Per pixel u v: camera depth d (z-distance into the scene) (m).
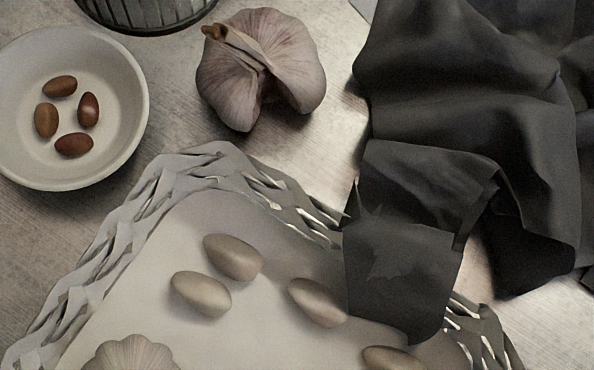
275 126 0.392
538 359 0.371
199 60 0.398
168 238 0.373
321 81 0.366
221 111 0.366
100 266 0.373
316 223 0.352
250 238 0.375
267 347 0.364
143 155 0.386
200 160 0.346
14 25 0.398
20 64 0.375
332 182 0.387
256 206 0.378
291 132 0.392
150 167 0.332
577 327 0.376
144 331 0.363
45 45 0.375
